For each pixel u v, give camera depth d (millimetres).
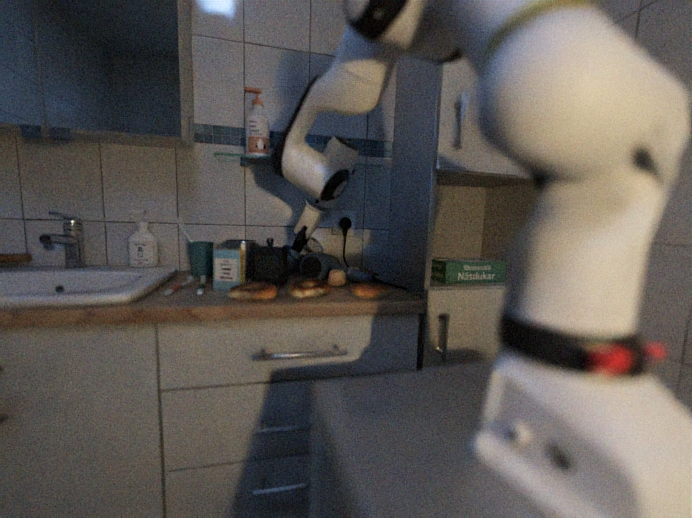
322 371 778
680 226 739
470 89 889
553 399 292
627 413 264
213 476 752
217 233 1101
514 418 324
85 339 652
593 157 276
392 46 502
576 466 273
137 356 679
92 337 654
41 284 878
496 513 273
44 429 657
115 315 646
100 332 656
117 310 645
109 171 1004
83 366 658
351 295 829
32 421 650
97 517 704
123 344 669
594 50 225
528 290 320
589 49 224
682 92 303
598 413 269
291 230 1156
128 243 980
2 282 853
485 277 1068
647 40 803
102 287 909
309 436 794
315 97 664
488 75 269
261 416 758
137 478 713
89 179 995
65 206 990
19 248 978
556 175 353
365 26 462
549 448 294
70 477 681
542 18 274
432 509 274
